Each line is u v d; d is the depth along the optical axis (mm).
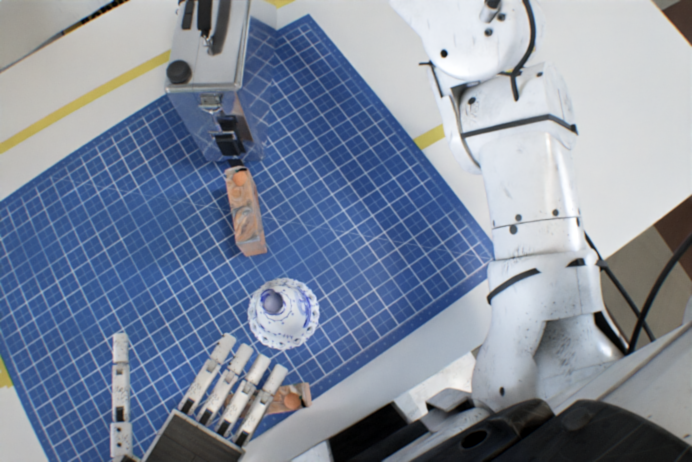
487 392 389
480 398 394
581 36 710
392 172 644
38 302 598
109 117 677
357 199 633
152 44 712
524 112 386
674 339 111
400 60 696
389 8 724
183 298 599
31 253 617
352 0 730
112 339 584
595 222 624
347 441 610
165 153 656
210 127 555
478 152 426
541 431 100
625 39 710
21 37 684
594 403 95
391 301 596
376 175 643
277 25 717
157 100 680
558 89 404
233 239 620
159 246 618
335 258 612
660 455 72
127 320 591
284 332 548
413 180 640
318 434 554
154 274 608
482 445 112
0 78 703
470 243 615
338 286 602
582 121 667
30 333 586
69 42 719
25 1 641
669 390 89
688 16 1714
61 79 698
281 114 670
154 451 423
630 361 121
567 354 366
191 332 587
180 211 632
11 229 627
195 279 606
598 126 665
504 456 99
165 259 613
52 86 695
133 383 569
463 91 436
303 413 561
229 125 551
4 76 704
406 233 620
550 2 729
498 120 401
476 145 422
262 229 612
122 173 648
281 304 510
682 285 1408
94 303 597
